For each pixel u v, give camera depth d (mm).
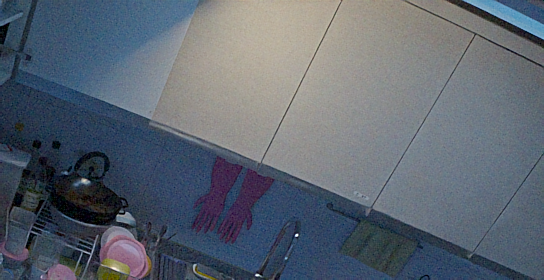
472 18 1825
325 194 2202
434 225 2177
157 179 2582
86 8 1959
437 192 2116
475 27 1836
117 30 1980
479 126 1982
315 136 2091
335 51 1944
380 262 2543
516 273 2230
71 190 2379
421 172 2091
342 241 2590
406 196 2142
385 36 1896
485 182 2070
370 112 2021
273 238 2633
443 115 1985
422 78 1939
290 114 2068
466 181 2080
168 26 1950
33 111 2516
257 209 2579
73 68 2062
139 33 1974
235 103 2079
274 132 2107
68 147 2571
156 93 2063
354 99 2009
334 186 2167
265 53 1983
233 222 2602
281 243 2638
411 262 2586
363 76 1968
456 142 2021
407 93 1971
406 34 1882
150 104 2084
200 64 2033
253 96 2058
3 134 2585
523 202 2081
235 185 2543
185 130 2153
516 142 1986
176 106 2116
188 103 2104
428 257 2563
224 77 2042
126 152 2544
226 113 2101
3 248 2216
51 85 2102
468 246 2195
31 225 2270
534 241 2143
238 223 2602
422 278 2614
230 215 2585
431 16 1843
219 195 2548
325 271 2671
